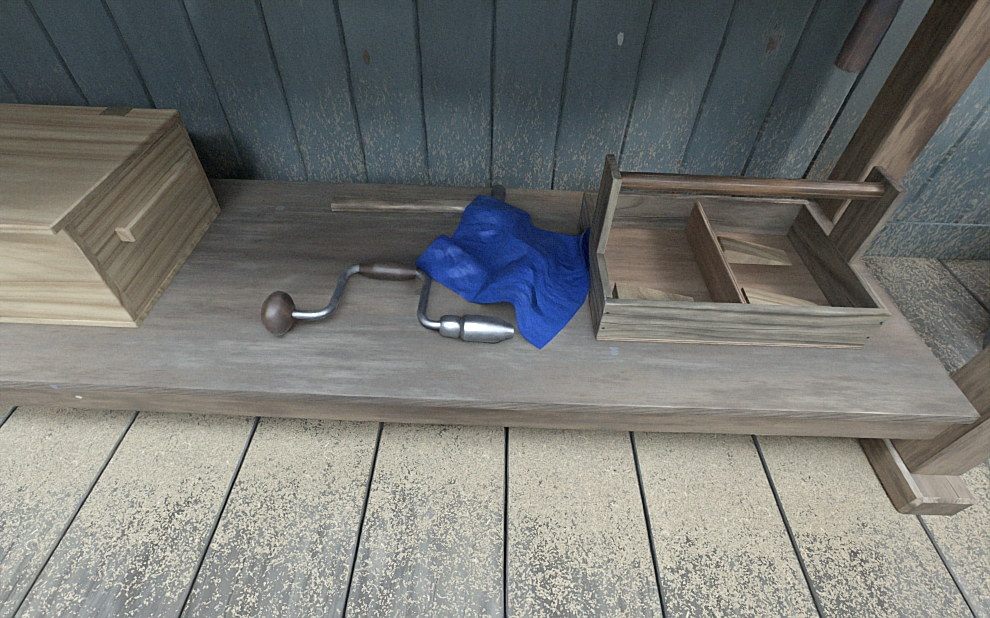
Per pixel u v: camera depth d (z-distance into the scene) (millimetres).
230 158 1080
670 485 796
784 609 674
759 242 888
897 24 854
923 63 760
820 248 805
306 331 721
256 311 746
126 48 919
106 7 869
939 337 1042
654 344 722
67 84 968
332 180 1116
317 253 844
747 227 896
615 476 805
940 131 992
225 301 759
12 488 761
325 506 758
